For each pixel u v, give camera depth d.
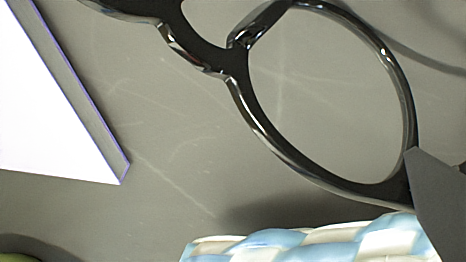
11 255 0.411
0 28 0.252
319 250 0.257
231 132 0.274
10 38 0.254
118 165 0.307
